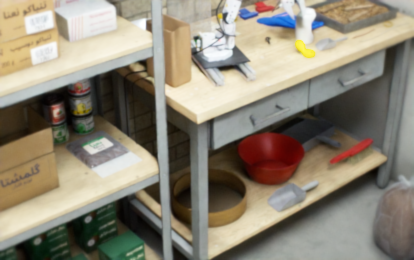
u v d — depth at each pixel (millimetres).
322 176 2744
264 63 2235
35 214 1936
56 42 1795
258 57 2274
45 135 1930
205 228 2260
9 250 2196
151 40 1913
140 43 1896
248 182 2714
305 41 2358
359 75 2431
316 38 2410
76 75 1791
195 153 2094
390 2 2692
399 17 2594
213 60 2168
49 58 1800
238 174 2762
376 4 2650
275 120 2226
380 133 2984
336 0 2661
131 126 2586
